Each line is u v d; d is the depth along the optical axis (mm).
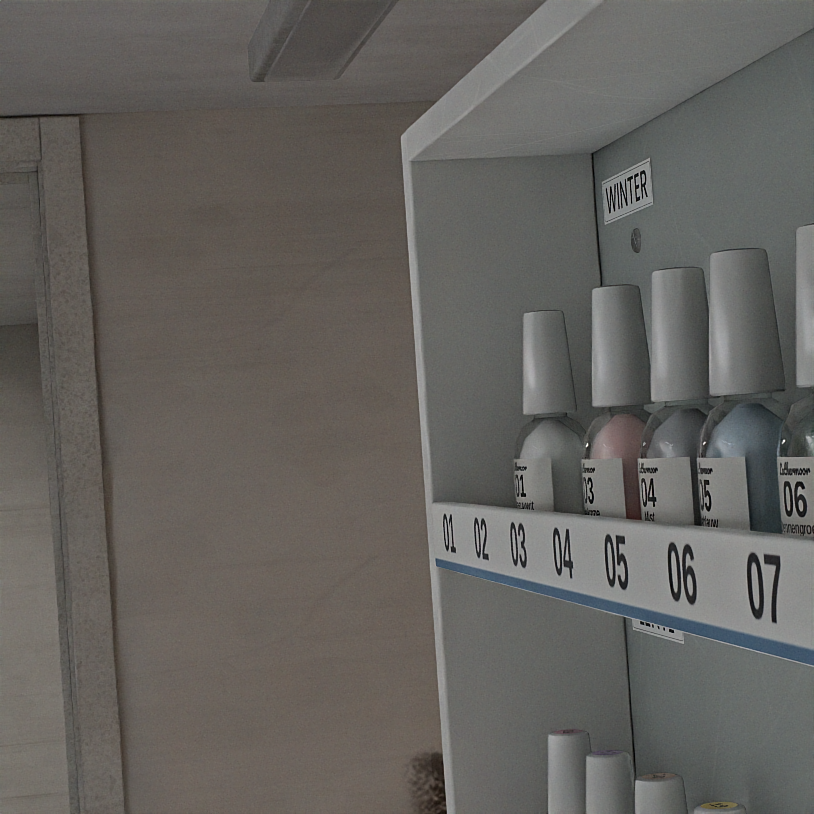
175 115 2584
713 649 650
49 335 2548
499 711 738
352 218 2622
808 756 573
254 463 2590
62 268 2539
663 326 551
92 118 2565
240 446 2587
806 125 544
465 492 738
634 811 653
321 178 2616
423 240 738
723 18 512
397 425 2625
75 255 2542
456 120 651
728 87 602
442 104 670
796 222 556
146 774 2555
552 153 742
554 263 746
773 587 391
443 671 735
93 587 2535
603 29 516
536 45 543
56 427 2546
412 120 2639
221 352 2586
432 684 2624
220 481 2582
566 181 748
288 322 2603
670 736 702
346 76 2426
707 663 657
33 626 6309
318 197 2614
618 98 627
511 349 742
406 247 2633
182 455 2574
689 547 441
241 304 2593
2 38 2078
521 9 2109
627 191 709
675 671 691
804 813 579
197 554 2574
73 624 2530
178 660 2566
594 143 723
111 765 2533
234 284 2592
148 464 2566
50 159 2540
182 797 2562
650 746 726
